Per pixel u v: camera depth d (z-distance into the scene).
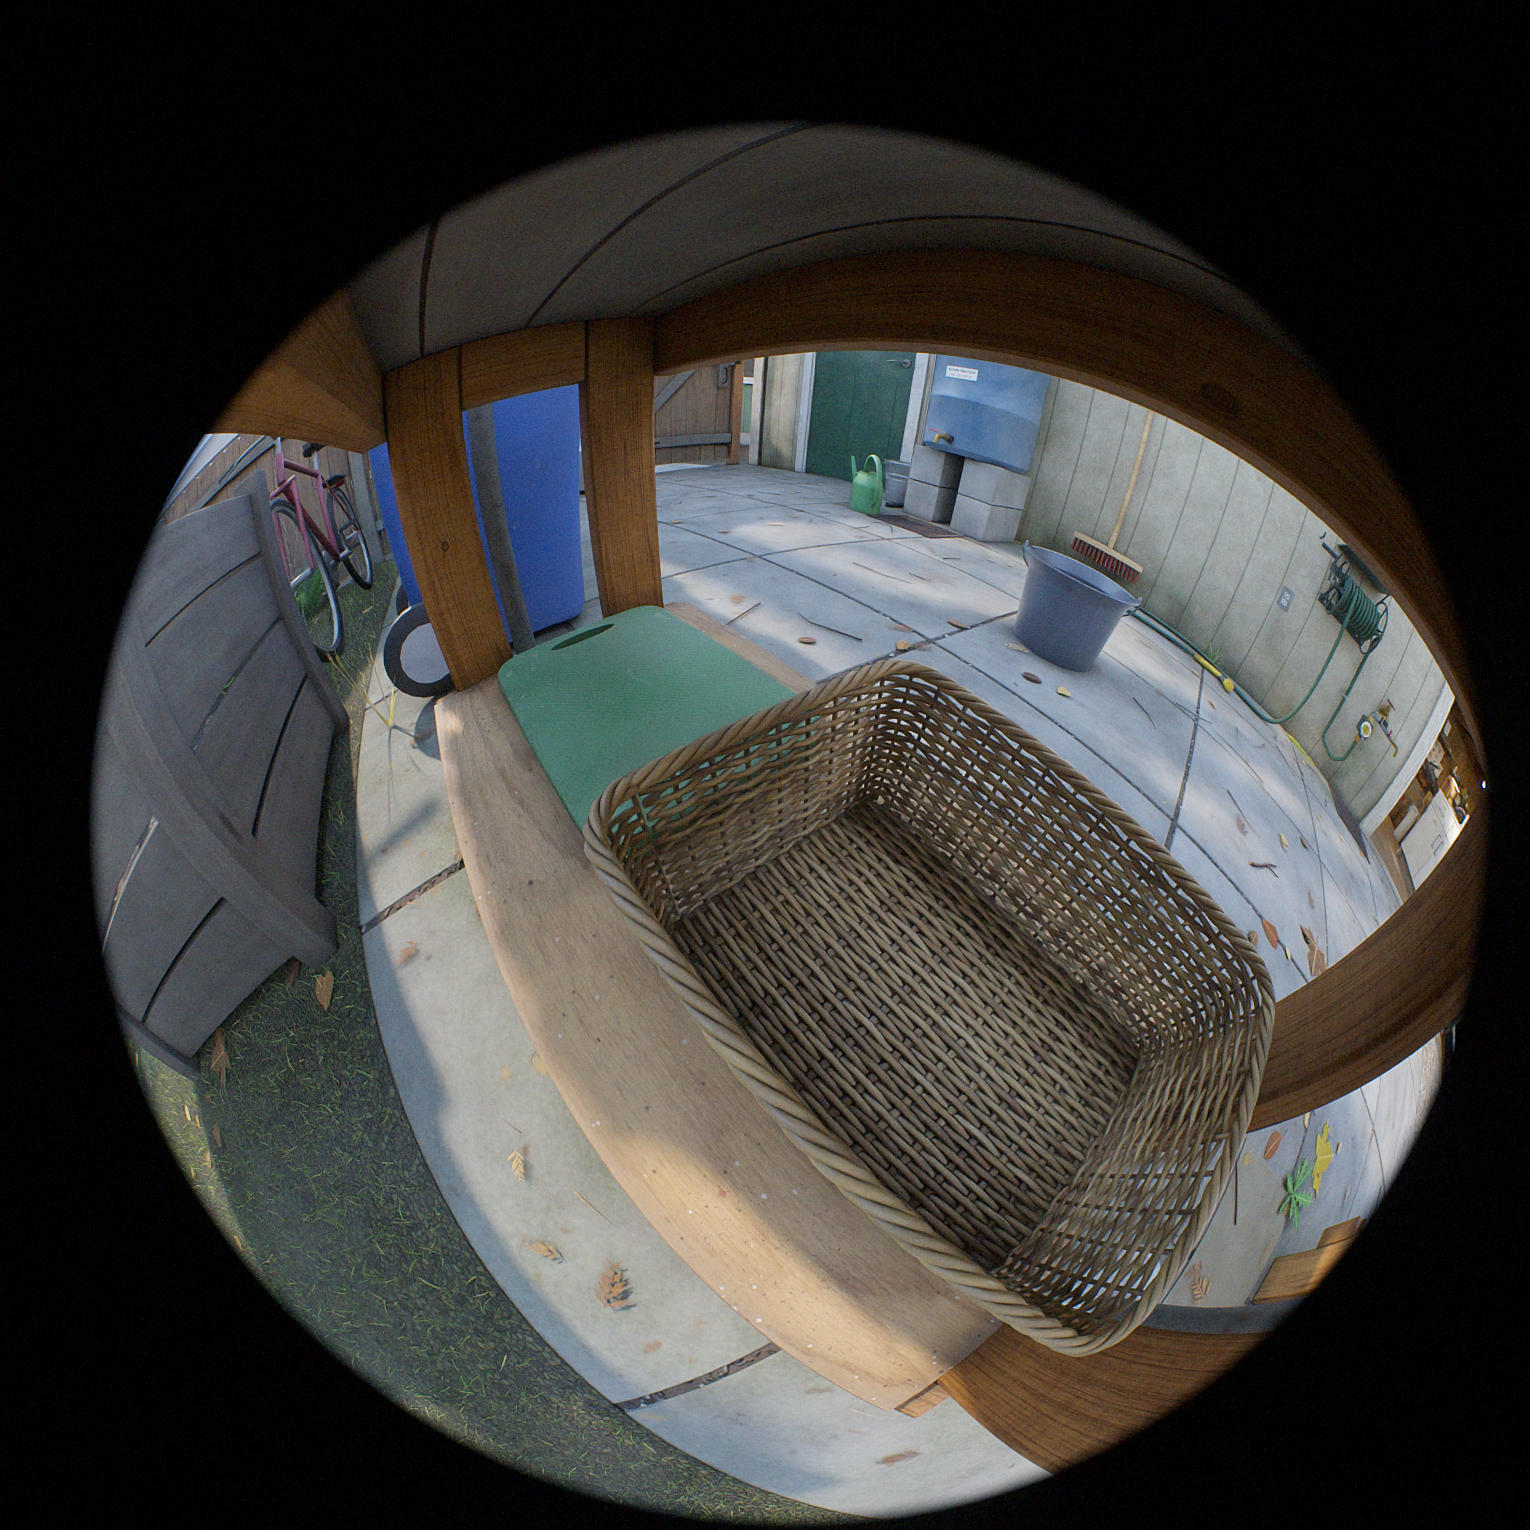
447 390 0.180
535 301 0.121
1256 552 0.861
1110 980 0.246
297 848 0.335
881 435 2.077
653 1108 0.212
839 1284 0.148
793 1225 0.174
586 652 0.449
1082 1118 0.208
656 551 0.515
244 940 0.211
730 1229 0.170
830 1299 0.141
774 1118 0.116
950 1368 0.096
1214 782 0.699
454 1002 0.347
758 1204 0.181
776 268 0.140
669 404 2.251
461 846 0.308
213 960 0.159
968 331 0.122
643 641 0.466
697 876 0.274
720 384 2.289
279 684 0.340
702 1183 0.187
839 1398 0.129
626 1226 0.246
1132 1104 0.192
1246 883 0.519
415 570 0.307
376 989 0.330
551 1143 0.283
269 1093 0.175
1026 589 0.866
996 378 1.030
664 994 0.258
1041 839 0.259
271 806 0.287
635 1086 0.219
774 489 2.025
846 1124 0.210
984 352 0.133
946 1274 0.079
